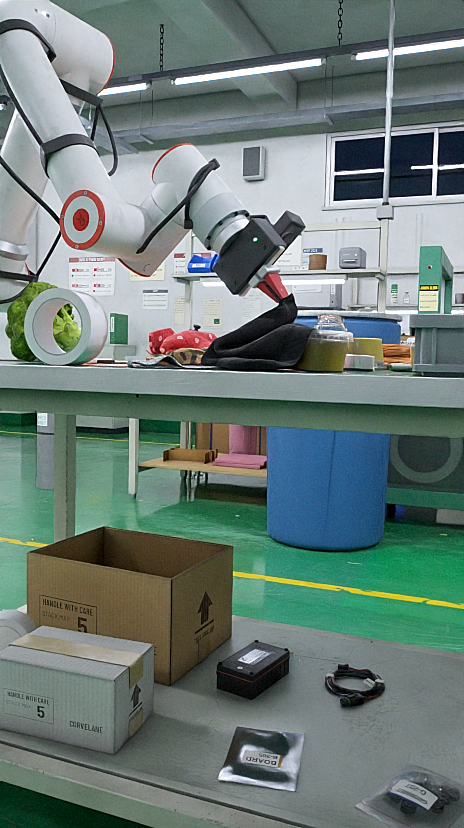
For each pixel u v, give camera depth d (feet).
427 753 3.483
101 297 24.735
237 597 7.618
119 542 5.245
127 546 5.215
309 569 8.702
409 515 11.915
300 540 9.561
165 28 18.310
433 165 20.438
